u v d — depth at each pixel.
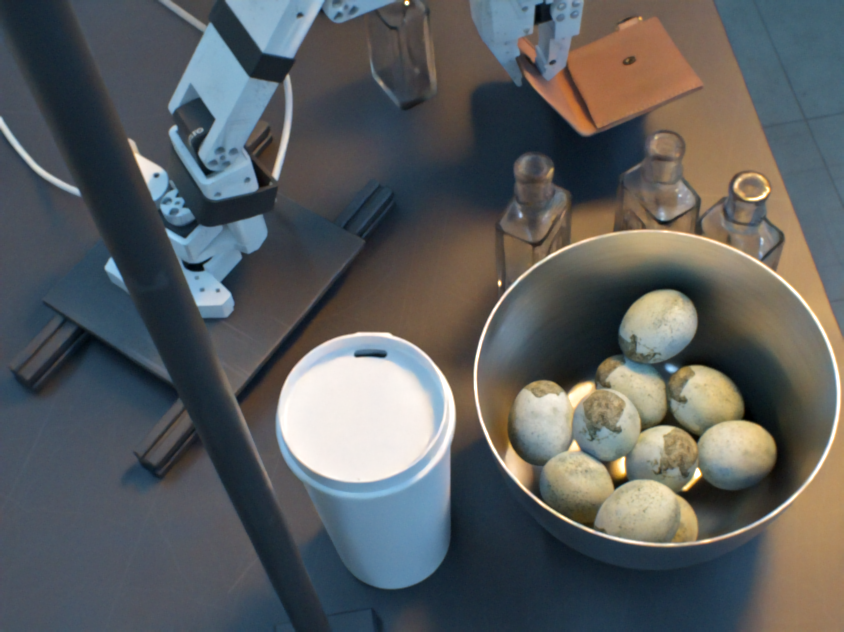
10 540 0.812
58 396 0.865
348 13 0.730
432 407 0.657
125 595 0.787
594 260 0.785
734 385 0.789
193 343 0.421
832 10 2.130
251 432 0.839
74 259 0.924
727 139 0.933
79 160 0.337
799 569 0.761
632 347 0.782
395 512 0.665
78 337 0.878
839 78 2.053
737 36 2.117
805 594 0.753
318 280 0.865
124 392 0.862
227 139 0.755
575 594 0.764
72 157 0.336
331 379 0.671
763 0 2.154
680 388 0.783
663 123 0.945
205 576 0.789
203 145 0.759
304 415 0.661
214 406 0.456
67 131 0.327
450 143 0.952
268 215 0.897
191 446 0.837
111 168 0.342
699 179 0.916
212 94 0.752
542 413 0.761
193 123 0.764
